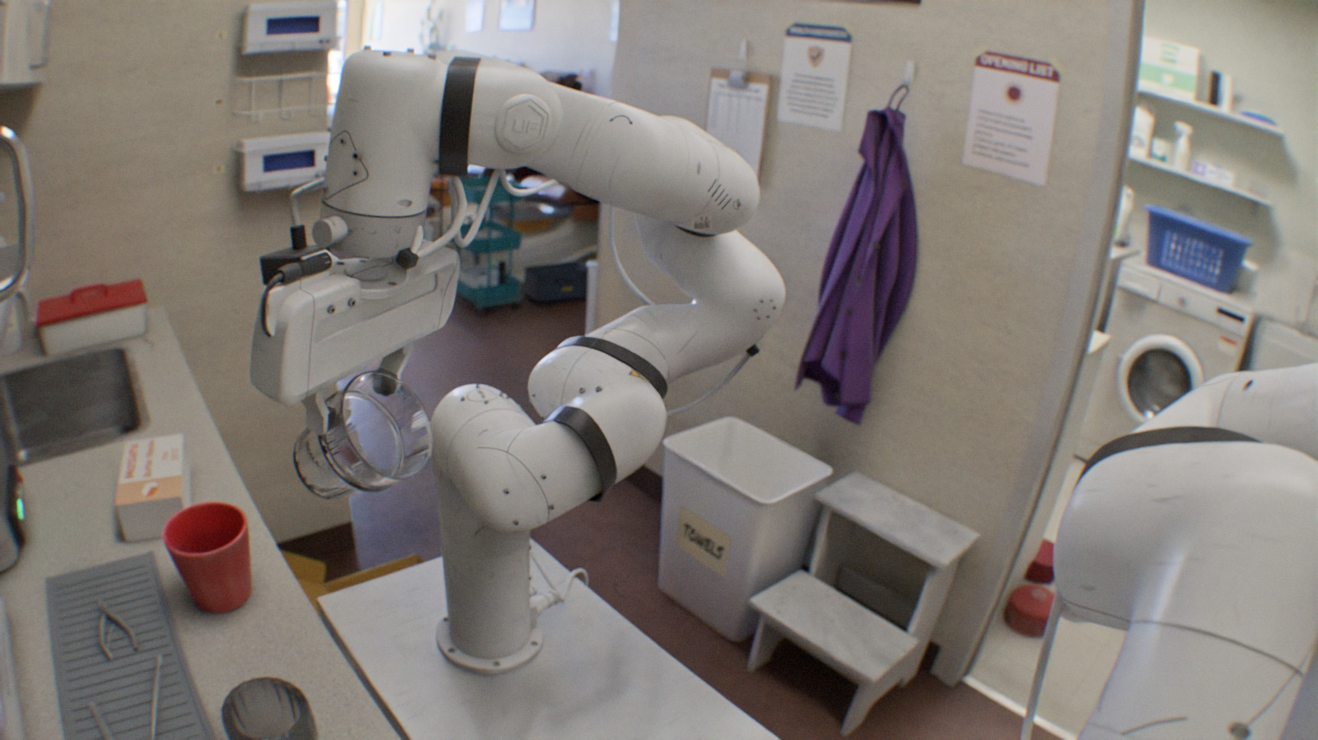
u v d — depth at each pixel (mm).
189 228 1622
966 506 1800
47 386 1267
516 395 3428
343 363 501
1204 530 210
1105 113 1320
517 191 713
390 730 639
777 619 1807
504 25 7483
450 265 582
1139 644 215
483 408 701
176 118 1496
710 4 2080
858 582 2027
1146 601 225
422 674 777
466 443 671
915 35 1629
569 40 6748
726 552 1988
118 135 1405
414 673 776
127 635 662
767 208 2104
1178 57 2839
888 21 1673
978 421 1736
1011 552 1725
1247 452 214
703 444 2211
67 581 711
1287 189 2711
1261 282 2945
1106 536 261
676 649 2022
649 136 594
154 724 559
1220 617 187
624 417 677
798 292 2085
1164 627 206
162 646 664
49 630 631
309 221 1846
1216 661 181
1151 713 190
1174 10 2941
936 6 1564
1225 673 177
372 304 516
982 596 1787
